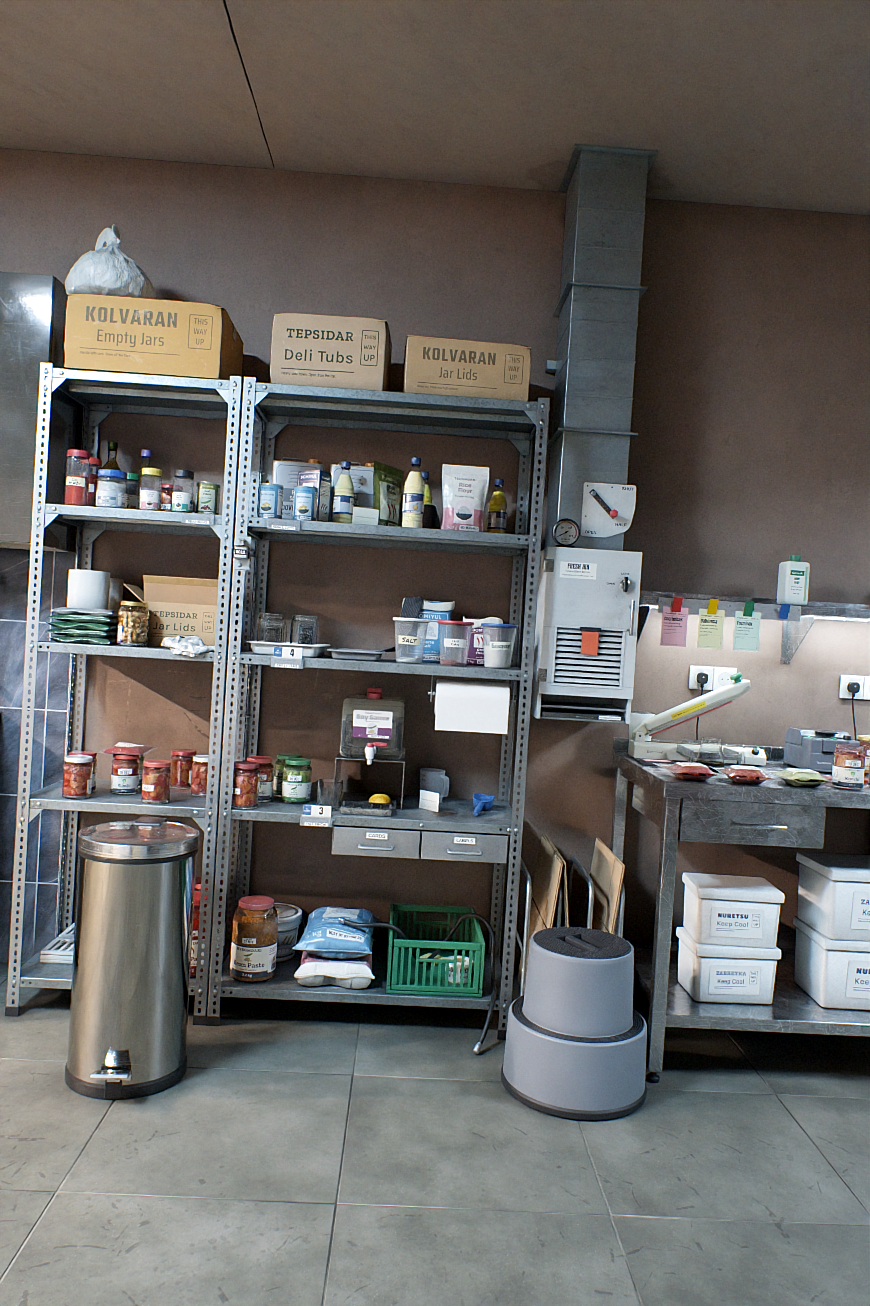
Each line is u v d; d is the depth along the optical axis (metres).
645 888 3.415
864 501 3.409
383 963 3.215
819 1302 1.831
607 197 3.057
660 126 2.895
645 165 3.058
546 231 3.351
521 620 3.379
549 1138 2.376
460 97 2.806
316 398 3.036
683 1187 2.195
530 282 3.354
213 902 2.926
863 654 3.421
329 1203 2.053
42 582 3.313
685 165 3.118
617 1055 2.493
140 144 3.202
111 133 3.141
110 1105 2.405
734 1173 2.268
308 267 3.328
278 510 2.933
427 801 3.108
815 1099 2.674
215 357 2.870
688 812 2.715
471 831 2.930
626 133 2.946
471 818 3.005
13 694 3.319
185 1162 2.172
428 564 3.364
